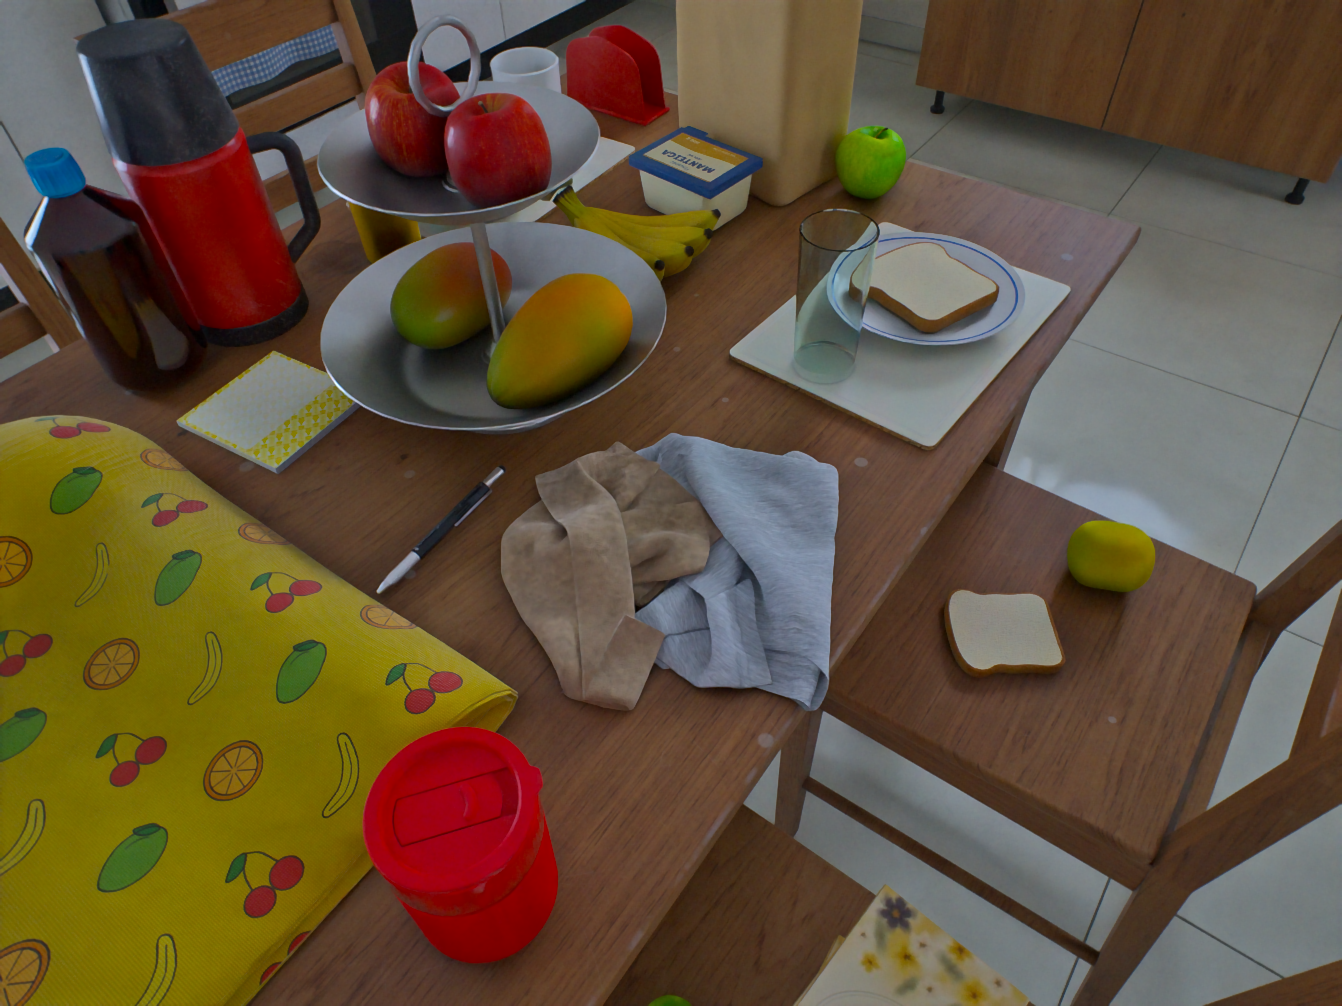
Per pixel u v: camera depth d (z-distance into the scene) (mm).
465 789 463
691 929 827
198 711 617
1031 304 913
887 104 2915
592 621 657
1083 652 1010
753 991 792
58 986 509
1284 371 1997
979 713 963
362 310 845
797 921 829
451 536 738
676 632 659
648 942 821
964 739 944
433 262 821
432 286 808
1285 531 1698
